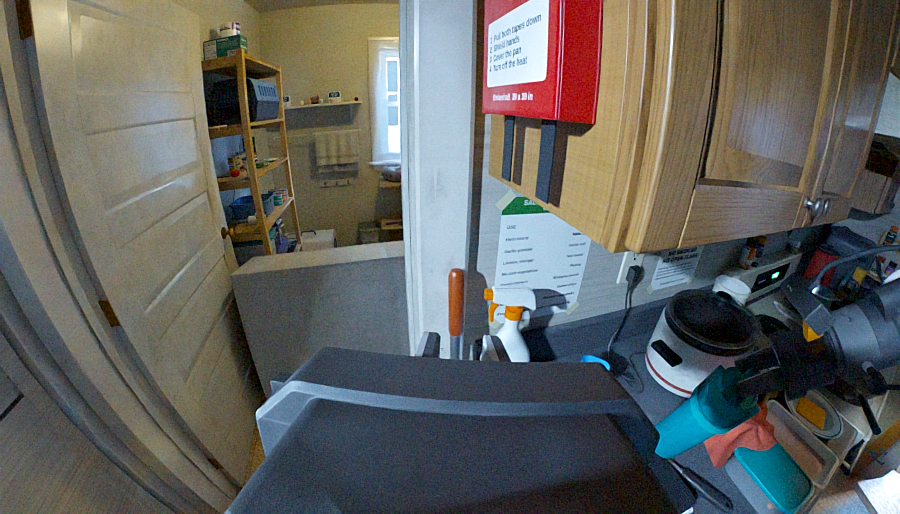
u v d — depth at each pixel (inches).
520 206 21.07
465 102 16.62
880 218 27.60
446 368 3.33
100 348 20.86
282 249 81.24
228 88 59.83
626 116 7.76
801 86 7.32
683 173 7.52
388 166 104.82
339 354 3.46
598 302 27.38
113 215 23.80
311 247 101.03
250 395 54.62
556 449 2.14
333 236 106.54
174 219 36.80
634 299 28.74
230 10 58.17
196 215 43.32
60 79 14.36
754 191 8.87
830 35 6.70
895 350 4.92
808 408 16.32
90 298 20.56
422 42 14.91
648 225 8.01
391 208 118.72
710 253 29.45
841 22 6.24
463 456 2.10
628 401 2.61
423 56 15.27
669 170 7.35
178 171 37.91
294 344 54.86
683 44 5.78
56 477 13.76
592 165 9.68
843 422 13.75
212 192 49.15
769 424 15.76
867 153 12.06
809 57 6.78
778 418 16.85
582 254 24.24
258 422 2.83
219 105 54.42
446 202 19.11
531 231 22.15
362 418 2.48
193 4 41.69
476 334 25.39
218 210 51.51
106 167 22.43
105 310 22.39
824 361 7.32
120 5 19.39
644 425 2.57
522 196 20.78
